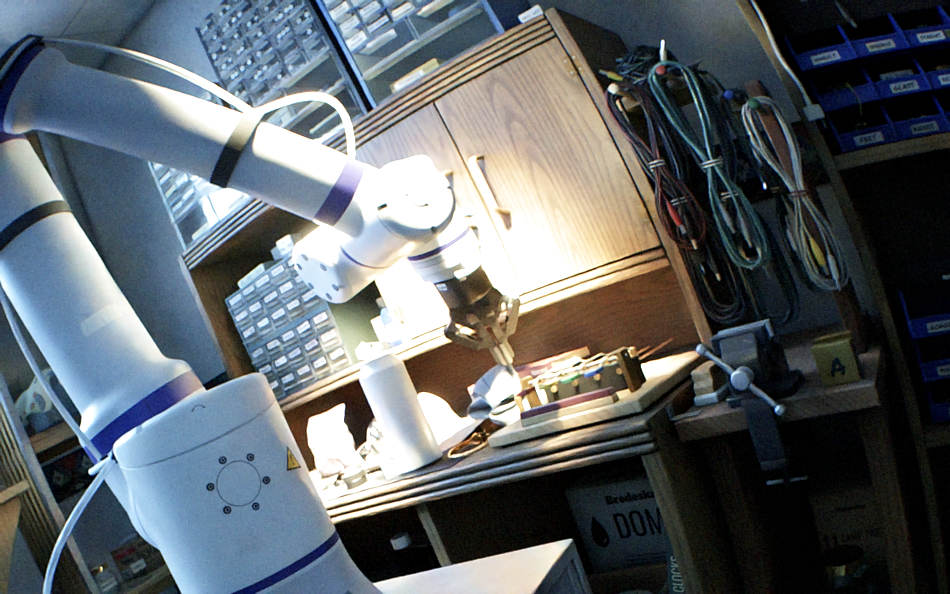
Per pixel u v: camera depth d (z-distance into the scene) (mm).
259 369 1629
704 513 877
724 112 780
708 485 898
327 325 1492
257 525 620
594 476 1307
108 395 739
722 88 834
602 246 1024
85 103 566
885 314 793
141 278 2123
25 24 1252
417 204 713
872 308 1058
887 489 737
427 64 1049
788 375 775
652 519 1217
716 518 906
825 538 1021
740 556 901
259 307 1521
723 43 934
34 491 1673
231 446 603
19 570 1965
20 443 1603
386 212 701
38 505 1705
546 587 716
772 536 1084
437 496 1015
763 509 1063
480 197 1091
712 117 782
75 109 567
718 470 863
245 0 1097
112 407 731
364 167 714
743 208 831
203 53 1528
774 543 1088
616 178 949
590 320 1371
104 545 2184
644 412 831
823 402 695
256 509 618
